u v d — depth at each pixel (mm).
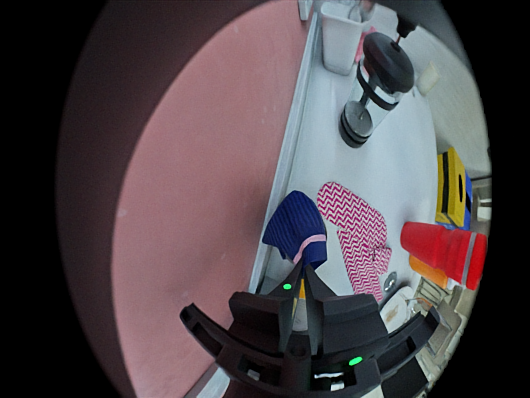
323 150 235
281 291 59
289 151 203
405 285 101
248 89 81
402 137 143
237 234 123
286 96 166
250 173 123
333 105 228
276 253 260
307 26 171
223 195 88
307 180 246
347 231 199
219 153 73
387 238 158
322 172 234
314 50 246
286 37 104
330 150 229
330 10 106
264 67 89
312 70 251
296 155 258
